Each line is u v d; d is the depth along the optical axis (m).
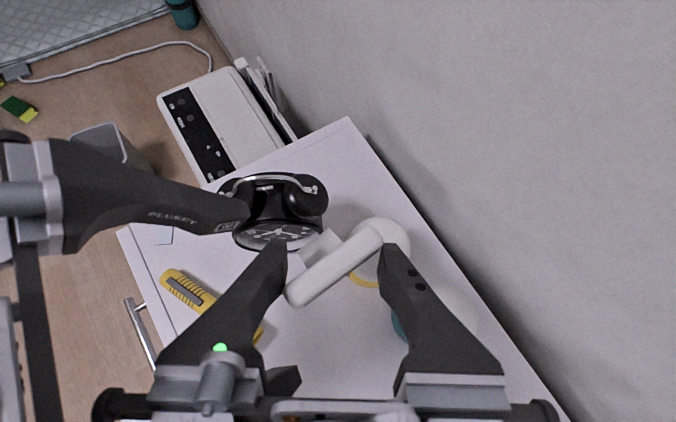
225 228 0.173
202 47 1.454
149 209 0.143
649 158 0.204
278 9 0.630
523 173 0.299
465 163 0.366
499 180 0.332
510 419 0.119
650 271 0.240
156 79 1.383
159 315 0.376
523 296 0.396
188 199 0.149
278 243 0.180
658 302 0.247
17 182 0.103
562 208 0.281
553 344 0.392
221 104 0.692
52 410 0.100
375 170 0.454
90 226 0.122
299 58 0.665
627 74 0.192
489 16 0.251
